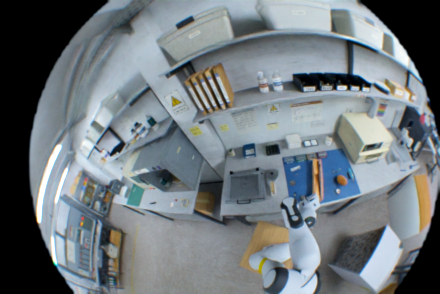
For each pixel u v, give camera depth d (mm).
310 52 555
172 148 983
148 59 524
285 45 561
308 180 900
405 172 412
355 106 737
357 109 752
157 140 1032
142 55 485
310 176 911
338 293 597
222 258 1499
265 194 966
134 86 791
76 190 2017
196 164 1306
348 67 510
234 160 1276
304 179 918
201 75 563
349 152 842
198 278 1368
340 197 719
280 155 1127
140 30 315
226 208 1008
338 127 982
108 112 647
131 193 1613
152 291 1246
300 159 1020
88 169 2528
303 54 585
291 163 1039
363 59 385
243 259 850
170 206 1207
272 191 891
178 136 1074
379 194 980
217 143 1226
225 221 1834
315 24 235
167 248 1801
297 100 848
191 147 1257
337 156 901
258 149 1255
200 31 339
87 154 1179
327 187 806
